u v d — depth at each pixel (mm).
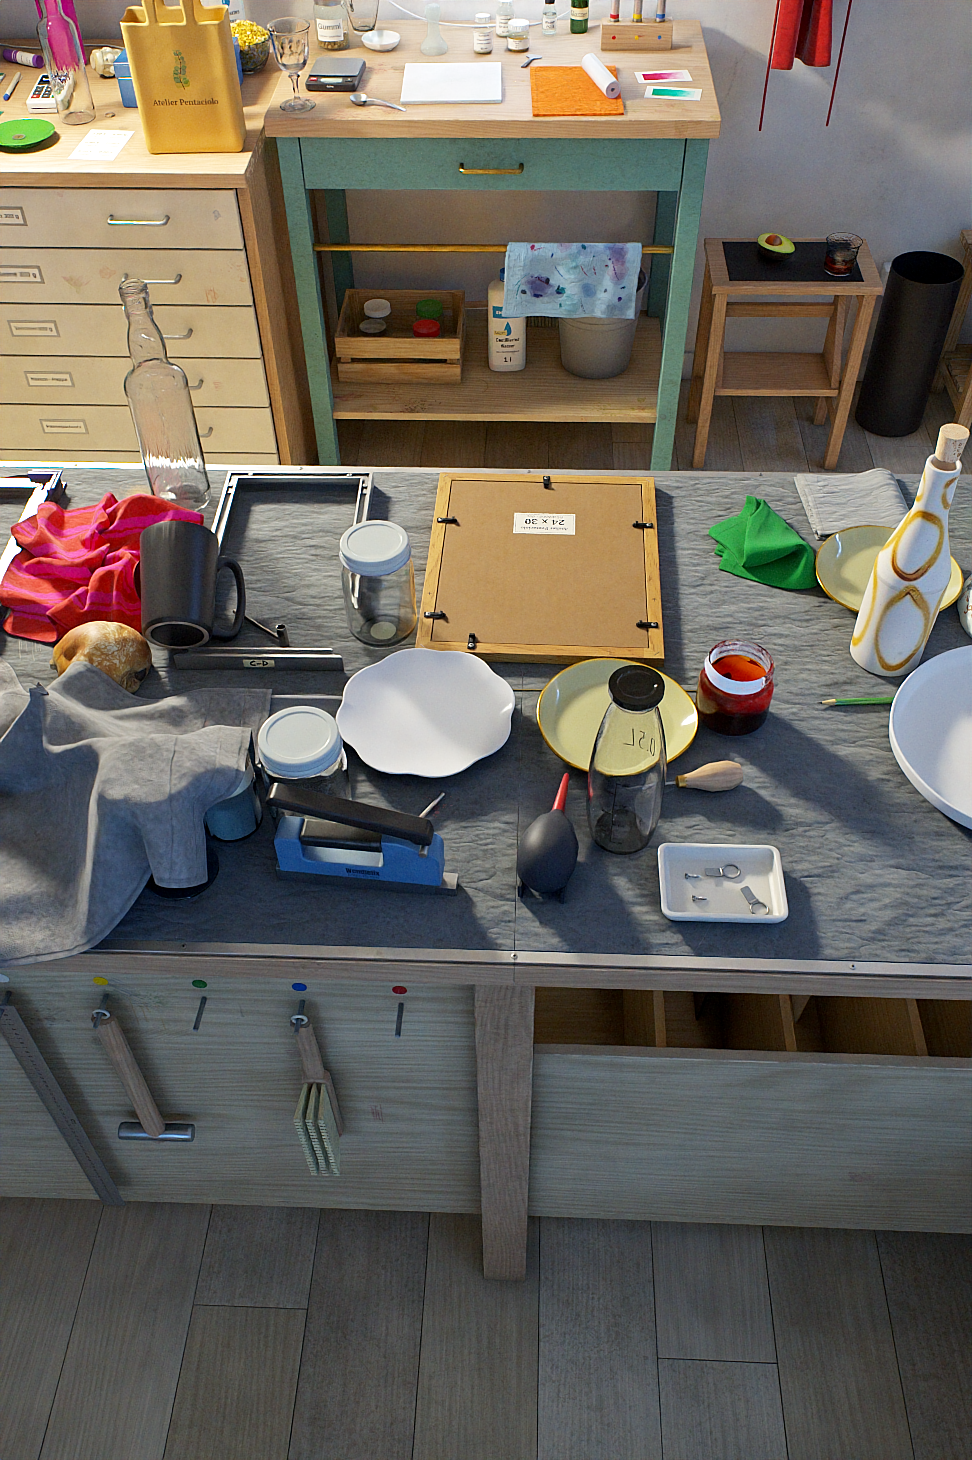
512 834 1195
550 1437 1643
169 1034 1367
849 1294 1761
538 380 3011
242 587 1408
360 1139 1545
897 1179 1560
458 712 1298
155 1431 1655
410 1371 1700
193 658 1345
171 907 1142
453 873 1149
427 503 1557
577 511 1519
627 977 1102
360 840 1102
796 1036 1860
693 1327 1733
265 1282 1783
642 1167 1569
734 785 1216
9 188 2387
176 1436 1650
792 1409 1662
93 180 2354
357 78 2494
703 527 1516
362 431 3265
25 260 2492
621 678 1049
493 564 1452
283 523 1533
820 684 1328
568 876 1120
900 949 1100
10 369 2678
